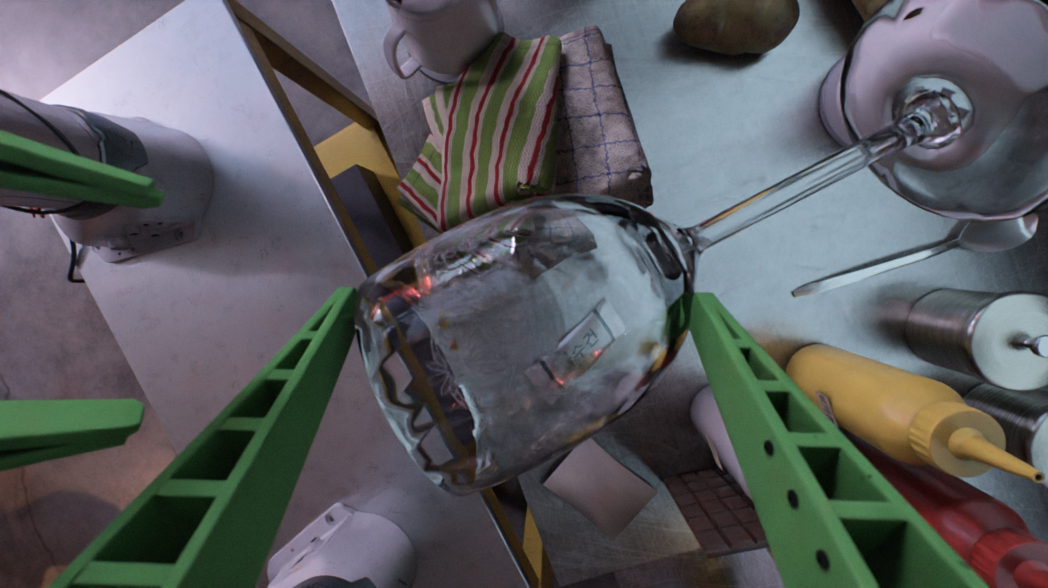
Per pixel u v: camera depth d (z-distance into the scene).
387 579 0.561
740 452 0.089
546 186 0.374
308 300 0.612
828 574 0.064
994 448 0.263
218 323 0.630
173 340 0.640
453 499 0.609
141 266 0.637
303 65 0.779
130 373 1.494
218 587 0.066
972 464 0.282
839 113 0.404
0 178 0.066
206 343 0.634
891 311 0.431
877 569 0.071
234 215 0.615
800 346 0.443
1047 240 0.412
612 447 0.472
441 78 0.456
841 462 0.075
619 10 0.439
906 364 0.433
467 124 0.410
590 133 0.396
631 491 0.461
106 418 0.086
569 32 0.446
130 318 0.645
